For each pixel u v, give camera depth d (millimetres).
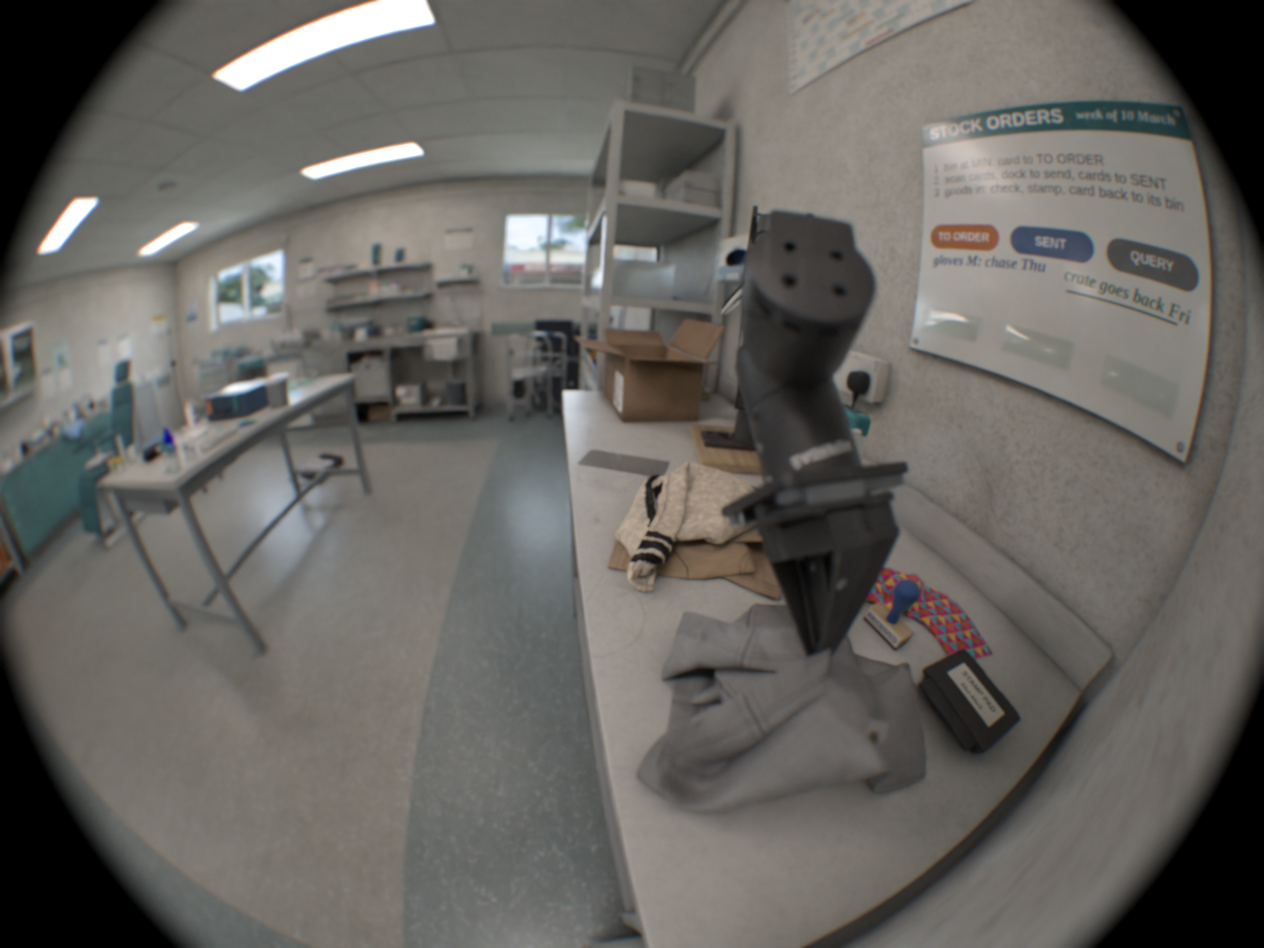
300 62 564
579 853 624
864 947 58
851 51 374
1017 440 315
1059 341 230
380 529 1825
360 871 401
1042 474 278
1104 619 165
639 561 370
